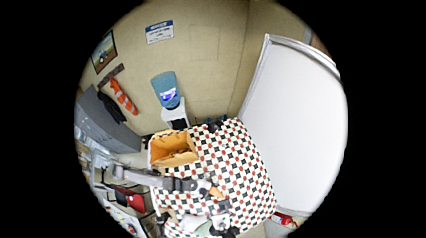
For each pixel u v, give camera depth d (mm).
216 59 744
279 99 345
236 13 226
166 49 483
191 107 1293
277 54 224
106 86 321
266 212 238
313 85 106
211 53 668
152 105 980
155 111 1091
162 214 230
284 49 163
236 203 360
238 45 608
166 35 352
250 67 694
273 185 392
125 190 335
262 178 471
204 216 280
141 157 1228
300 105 213
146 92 779
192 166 554
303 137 209
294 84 214
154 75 661
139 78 588
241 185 457
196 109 1367
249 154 621
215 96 1244
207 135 734
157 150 417
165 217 195
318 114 113
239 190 431
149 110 1025
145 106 935
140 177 174
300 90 190
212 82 1013
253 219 223
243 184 461
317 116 120
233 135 741
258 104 546
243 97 1022
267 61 318
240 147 666
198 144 676
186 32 396
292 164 263
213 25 376
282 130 361
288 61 185
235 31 445
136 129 1222
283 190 269
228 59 766
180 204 341
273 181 404
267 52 272
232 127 798
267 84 401
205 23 346
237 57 753
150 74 627
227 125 812
